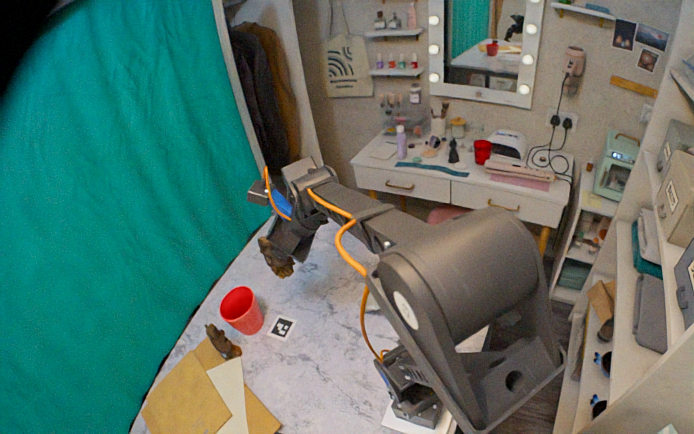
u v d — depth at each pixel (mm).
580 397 1201
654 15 901
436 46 1264
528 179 1408
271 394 705
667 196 764
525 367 247
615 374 899
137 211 547
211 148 724
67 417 377
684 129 823
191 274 782
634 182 1133
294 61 1071
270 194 522
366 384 736
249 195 510
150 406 635
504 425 1552
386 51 1390
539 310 237
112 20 228
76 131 296
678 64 734
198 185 721
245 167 875
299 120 1321
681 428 767
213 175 761
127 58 333
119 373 566
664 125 917
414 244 201
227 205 855
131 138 458
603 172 1343
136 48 342
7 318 207
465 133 1654
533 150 1575
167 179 606
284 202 559
